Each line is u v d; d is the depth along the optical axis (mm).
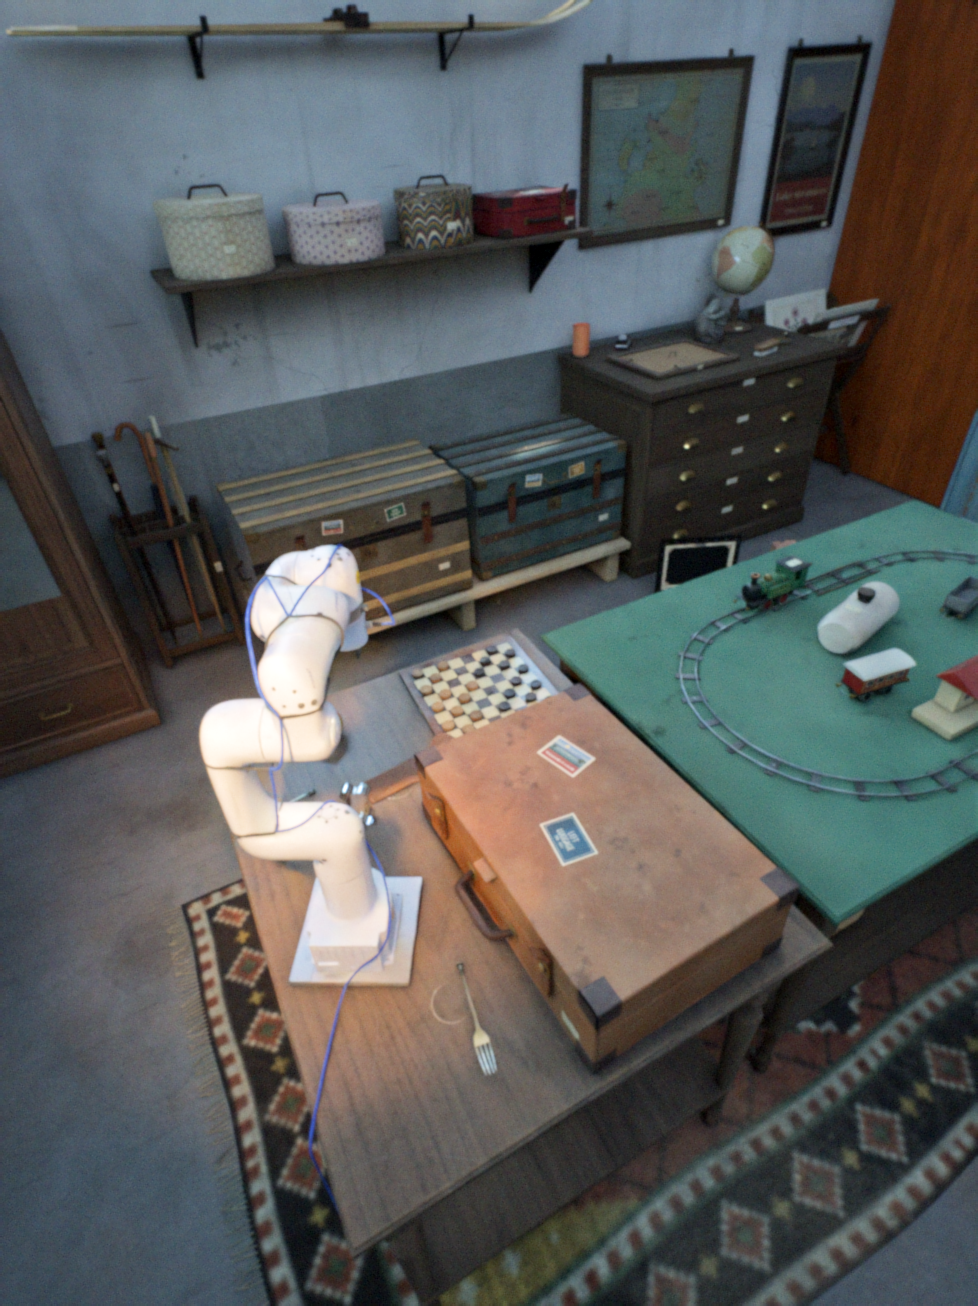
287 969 1145
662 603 1949
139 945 2027
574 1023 998
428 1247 1310
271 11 2318
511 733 1318
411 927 1179
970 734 1513
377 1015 1081
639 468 3141
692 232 3431
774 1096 1651
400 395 3164
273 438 3002
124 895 2159
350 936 1089
